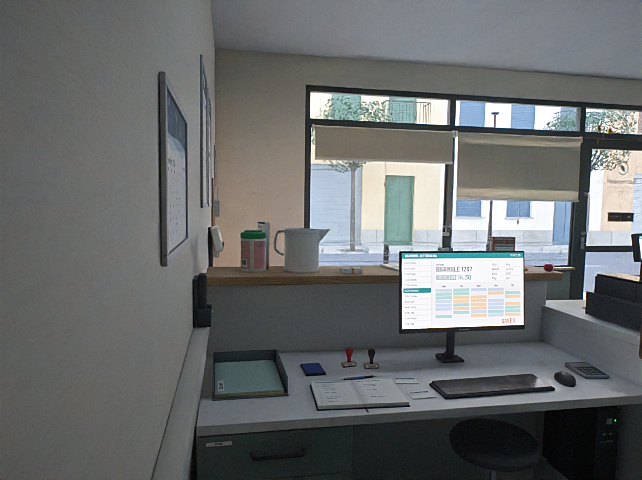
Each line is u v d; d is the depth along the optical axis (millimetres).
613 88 4845
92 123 406
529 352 2170
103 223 442
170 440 823
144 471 658
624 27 3474
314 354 2094
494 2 3080
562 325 2205
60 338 328
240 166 4218
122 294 521
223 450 1425
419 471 2294
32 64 282
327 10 3250
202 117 1953
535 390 1704
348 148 4338
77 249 366
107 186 456
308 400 1606
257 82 4186
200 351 1312
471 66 4510
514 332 2328
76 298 363
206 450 1415
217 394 1601
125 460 536
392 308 2199
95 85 415
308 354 2093
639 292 1869
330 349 2160
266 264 2146
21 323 267
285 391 1669
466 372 1898
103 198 442
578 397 1667
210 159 2935
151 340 718
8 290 251
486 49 4011
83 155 381
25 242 272
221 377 1749
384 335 2203
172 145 933
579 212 4919
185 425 879
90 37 400
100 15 432
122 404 521
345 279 2000
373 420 1513
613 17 3294
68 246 345
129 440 558
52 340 314
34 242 284
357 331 2177
